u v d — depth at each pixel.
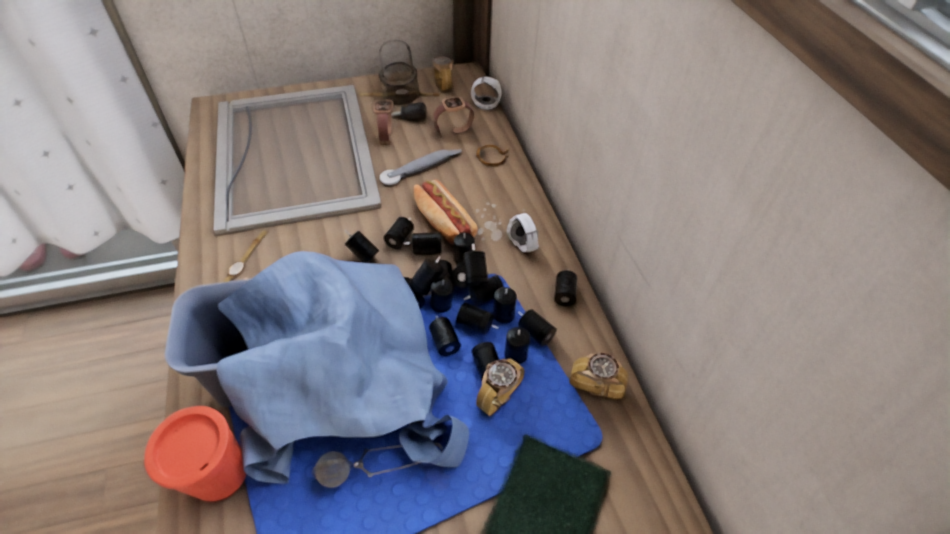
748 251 0.585
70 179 1.440
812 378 0.529
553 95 1.028
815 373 0.524
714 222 0.633
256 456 0.722
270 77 1.401
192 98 1.306
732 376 0.652
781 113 0.507
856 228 0.451
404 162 1.177
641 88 0.730
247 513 0.731
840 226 0.466
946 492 0.414
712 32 0.577
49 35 1.131
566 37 0.926
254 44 1.333
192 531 0.715
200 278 0.973
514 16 1.153
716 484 0.728
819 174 0.478
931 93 0.357
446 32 1.434
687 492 0.761
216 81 1.374
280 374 0.708
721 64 0.572
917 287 0.409
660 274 0.771
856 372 0.477
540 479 0.758
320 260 0.813
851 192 0.450
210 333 0.820
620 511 0.743
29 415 1.520
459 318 0.894
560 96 0.997
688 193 0.672
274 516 0.725
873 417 0.468
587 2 0.831
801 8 0.443
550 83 1.031
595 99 0.865
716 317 0.662
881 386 0.455
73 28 1.151
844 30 0.409
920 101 0.365
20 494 1.389
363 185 1.113
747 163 0.562
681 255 0.711
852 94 0.413
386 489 0.750
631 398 0.848
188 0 1.227
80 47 1.180
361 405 0.733
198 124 1.244
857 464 0.494
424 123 1.263
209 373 0.715
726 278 0.630
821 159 0.473
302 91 1.312
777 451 0.597
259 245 1.024
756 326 0.595
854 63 0.406
